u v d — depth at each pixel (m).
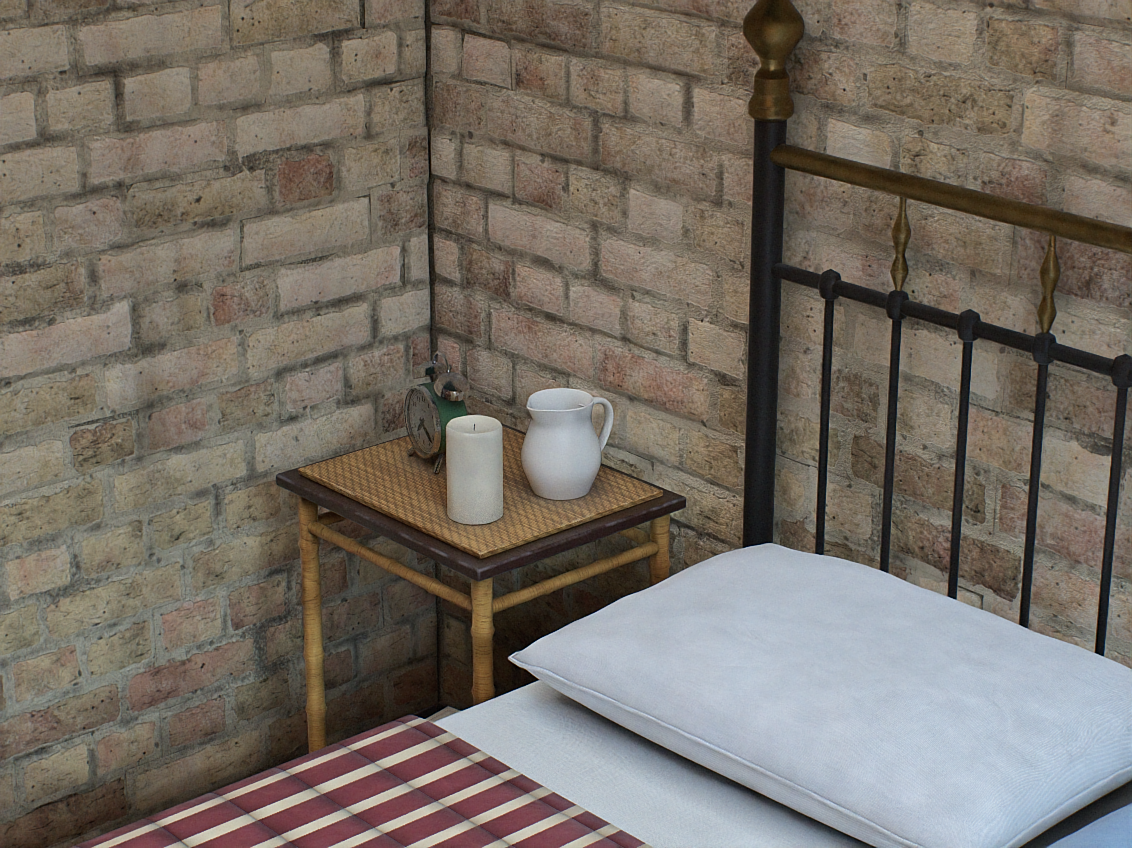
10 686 3.087
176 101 3.020
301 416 3.298
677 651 2.431
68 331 3.000
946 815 2.172
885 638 2.406
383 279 3.333
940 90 2.603
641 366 3.089
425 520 2.922
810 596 2.505
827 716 2.289
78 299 3.002
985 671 2.352
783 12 2.676
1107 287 2.497
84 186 2.965
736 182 2.879
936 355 2.700
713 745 2.361
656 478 3.119
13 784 3.131
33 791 3.153
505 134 3.190
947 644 2.400
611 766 2.462
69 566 3.098
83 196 2.967
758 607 2.489
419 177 3.324
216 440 3.209
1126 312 2.488
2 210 2.894
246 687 3.356
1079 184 2.491
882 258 2.727
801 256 2.824
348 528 3.407
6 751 3.109
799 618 2.460
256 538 3.297
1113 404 2.527
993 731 2.268
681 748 2.408
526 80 3.131
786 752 2.295
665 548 3.042
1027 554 2.597
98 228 2.991
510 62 3.154
